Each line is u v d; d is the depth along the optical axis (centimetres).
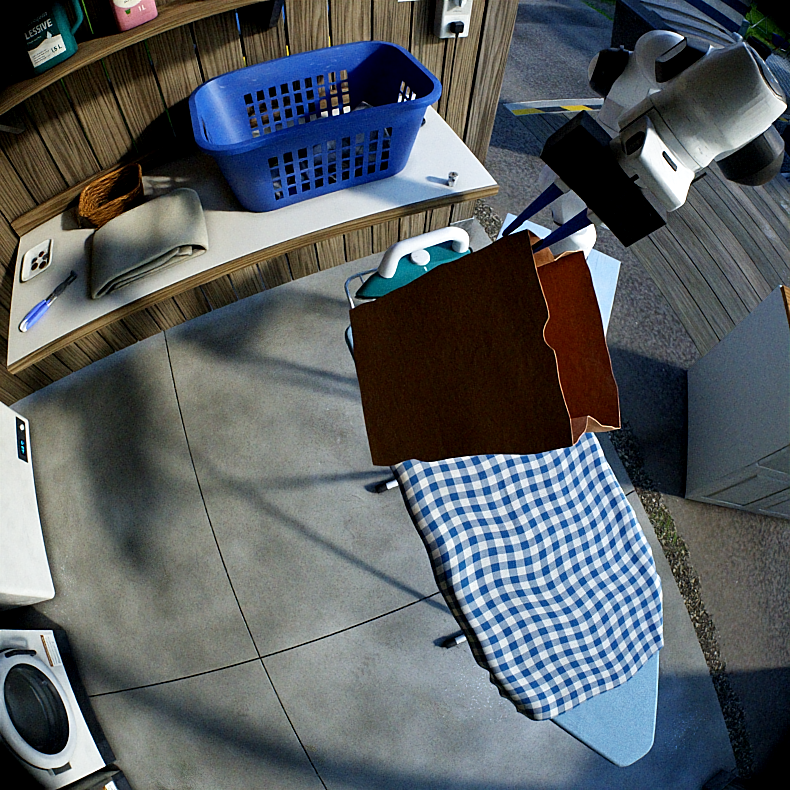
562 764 133.8
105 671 138.5
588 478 89.5
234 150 83.6
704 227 243.9
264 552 164.1
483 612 79.1
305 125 86.1
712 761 127.5
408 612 158.3
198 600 155.0
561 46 331.2
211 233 107.7
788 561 165.2
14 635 107.1
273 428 182.6
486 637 77.0
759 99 25.2
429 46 119.7
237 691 142.4
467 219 212.2
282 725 138.4
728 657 148.8
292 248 108.9
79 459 172.2
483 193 117.9
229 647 149.0
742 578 163.1
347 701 144.0
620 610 79.2
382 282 101.1
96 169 108.3
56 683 112.1
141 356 192.2
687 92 29.7
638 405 193.7
